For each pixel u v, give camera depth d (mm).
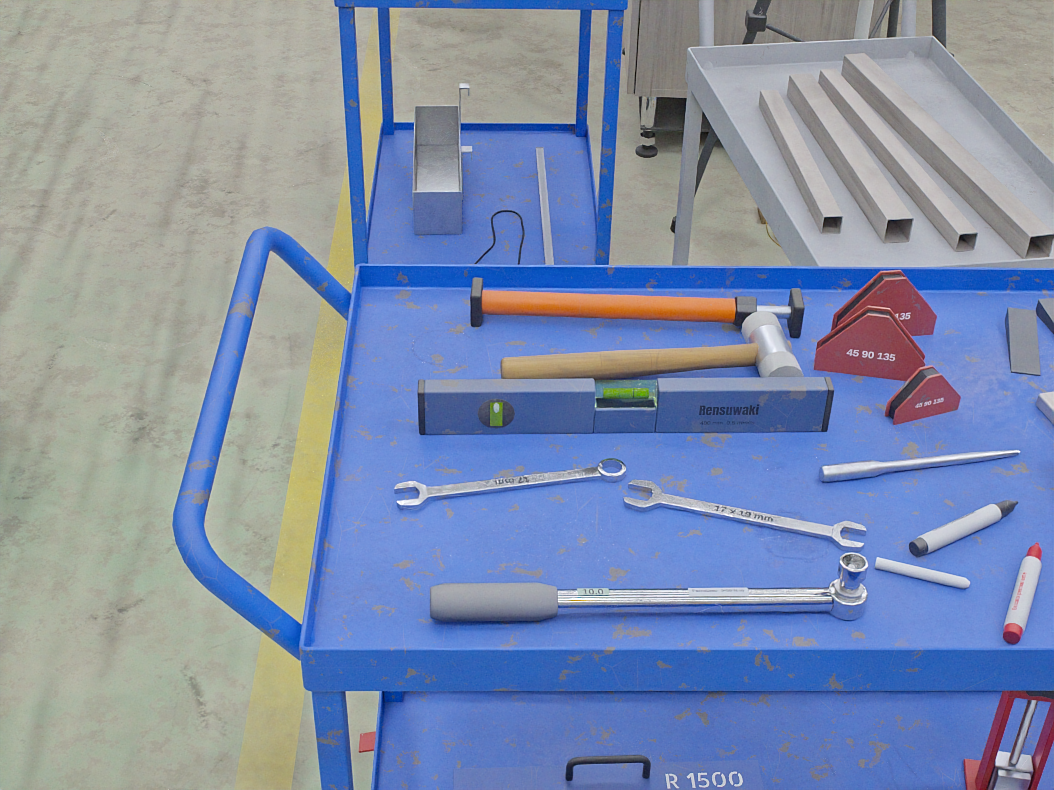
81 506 2531
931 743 1954
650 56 3448
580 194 3157
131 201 3396
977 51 4187
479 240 2992
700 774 1898
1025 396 1485
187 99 3839
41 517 2506
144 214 3349
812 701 2009
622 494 1350
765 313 1528
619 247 3269
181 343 2935
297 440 2690
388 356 1522
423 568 1266
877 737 1960
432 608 1194
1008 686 1186
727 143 2332
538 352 1533
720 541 1301
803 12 3371
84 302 3049
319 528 1260
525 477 1358
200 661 2246
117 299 3060
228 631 2298
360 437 1411
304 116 3770
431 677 1168
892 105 2369
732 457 1397
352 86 2472
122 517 2510
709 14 2527
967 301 1628
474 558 1277
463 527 1310
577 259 2939
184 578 2392
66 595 2356
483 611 1196
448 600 1193
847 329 1480
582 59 3264
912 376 1435
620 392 1478
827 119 2311
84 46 4101
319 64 4032
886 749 1944
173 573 2401
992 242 2090
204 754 2102
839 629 1216
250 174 3512
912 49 2597
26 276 3126
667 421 1416
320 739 1218
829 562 1281
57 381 2823
